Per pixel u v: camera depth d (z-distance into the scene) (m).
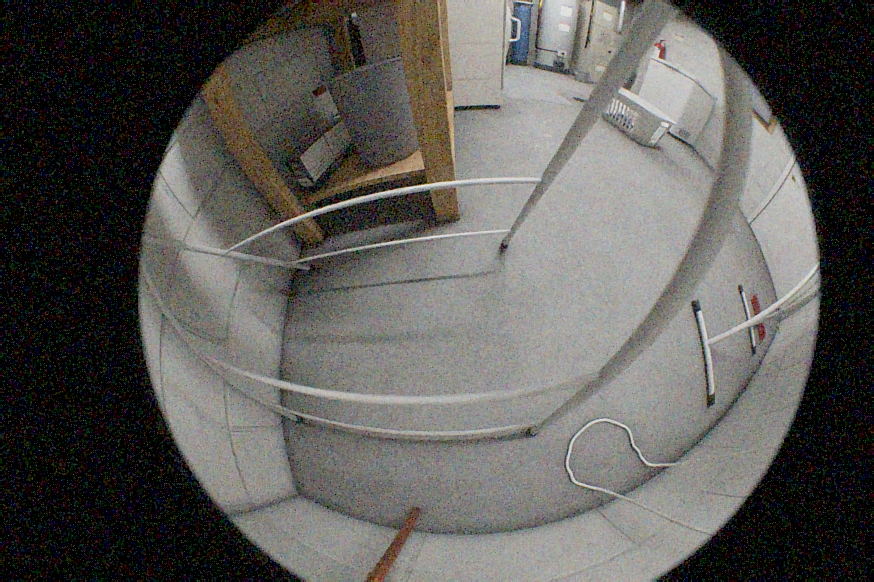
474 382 0.409
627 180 0.687
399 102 0.324
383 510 0.266
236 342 0.252
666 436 0.314
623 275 0.505
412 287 0.494
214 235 0.188
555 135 0.805
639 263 0.521
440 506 0.286
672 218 0.614
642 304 0.470
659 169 0.774
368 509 0.261
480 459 0.341
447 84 0.704
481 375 0.415
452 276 0.505
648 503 0.176
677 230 0.588
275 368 0.373
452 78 0.726
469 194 0.617
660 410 0.350
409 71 0.204
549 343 0.439
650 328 0.082
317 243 0.560
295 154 0.333
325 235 0.571
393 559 0.100
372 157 0.429
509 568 0.121
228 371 0.203
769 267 0.517
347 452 0.328
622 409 0.367
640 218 0.597
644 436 0.328
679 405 0.344
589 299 0.479
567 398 0.389
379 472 0.315
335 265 0.524
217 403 0.134
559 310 0.469
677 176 0.778
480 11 0.356
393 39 0.443
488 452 0.347
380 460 0.329
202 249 0.128
